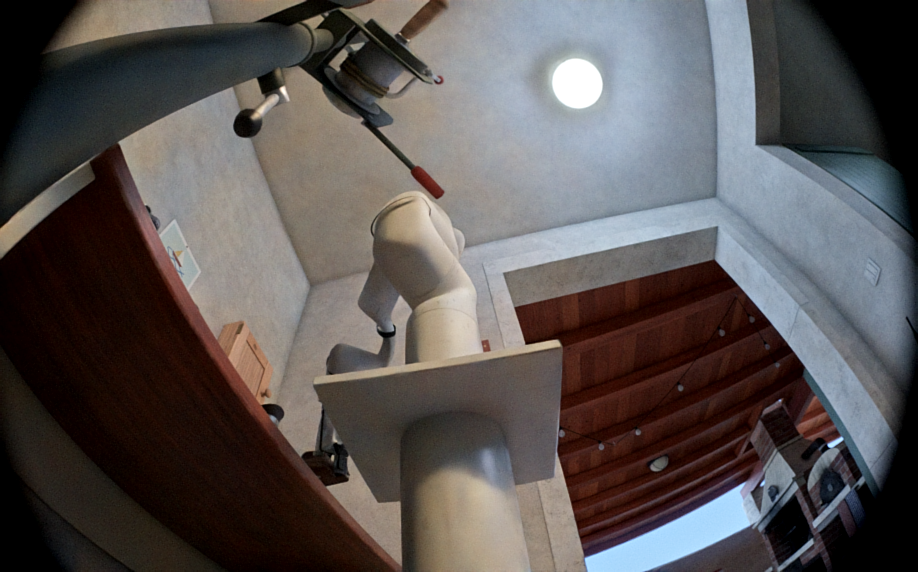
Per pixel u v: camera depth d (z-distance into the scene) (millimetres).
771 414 4087
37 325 419
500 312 1778
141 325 435
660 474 4131
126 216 355
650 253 1995
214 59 213
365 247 2220
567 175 2061
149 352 460
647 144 1970
